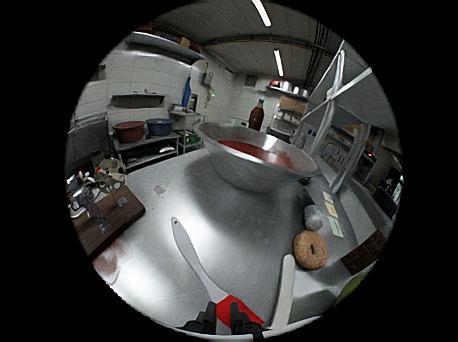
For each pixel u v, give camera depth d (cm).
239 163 18.2
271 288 9.2
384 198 20.0
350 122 36.5
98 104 60.0
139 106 126.8
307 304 5.7
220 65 220.7
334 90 28.9
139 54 69.3
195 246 13.0
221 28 87.4
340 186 37.5
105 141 65.7
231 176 23.9
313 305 5.2
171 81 152.1
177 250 11.6
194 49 119.4
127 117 116.6
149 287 5.7
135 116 129.1
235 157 17.4
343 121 42.6
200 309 5.6
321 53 69.4
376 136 137.2
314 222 17.7
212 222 17.5
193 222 16.4
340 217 25.1
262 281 10.1
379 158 135.2
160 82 135.1
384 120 10.6
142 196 16.8
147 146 177.5
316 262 11.0
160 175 23.7
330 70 34.2
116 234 8.6
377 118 13.9
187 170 28.7
